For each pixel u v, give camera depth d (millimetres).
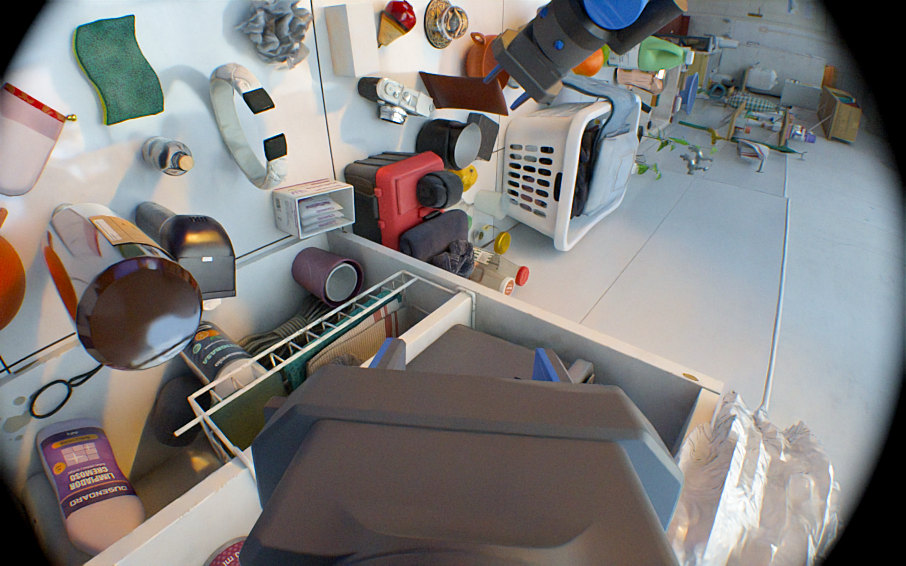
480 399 112
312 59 595
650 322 866
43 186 391
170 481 565
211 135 521
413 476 87
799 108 3946
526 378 418
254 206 604
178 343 277
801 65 4206
